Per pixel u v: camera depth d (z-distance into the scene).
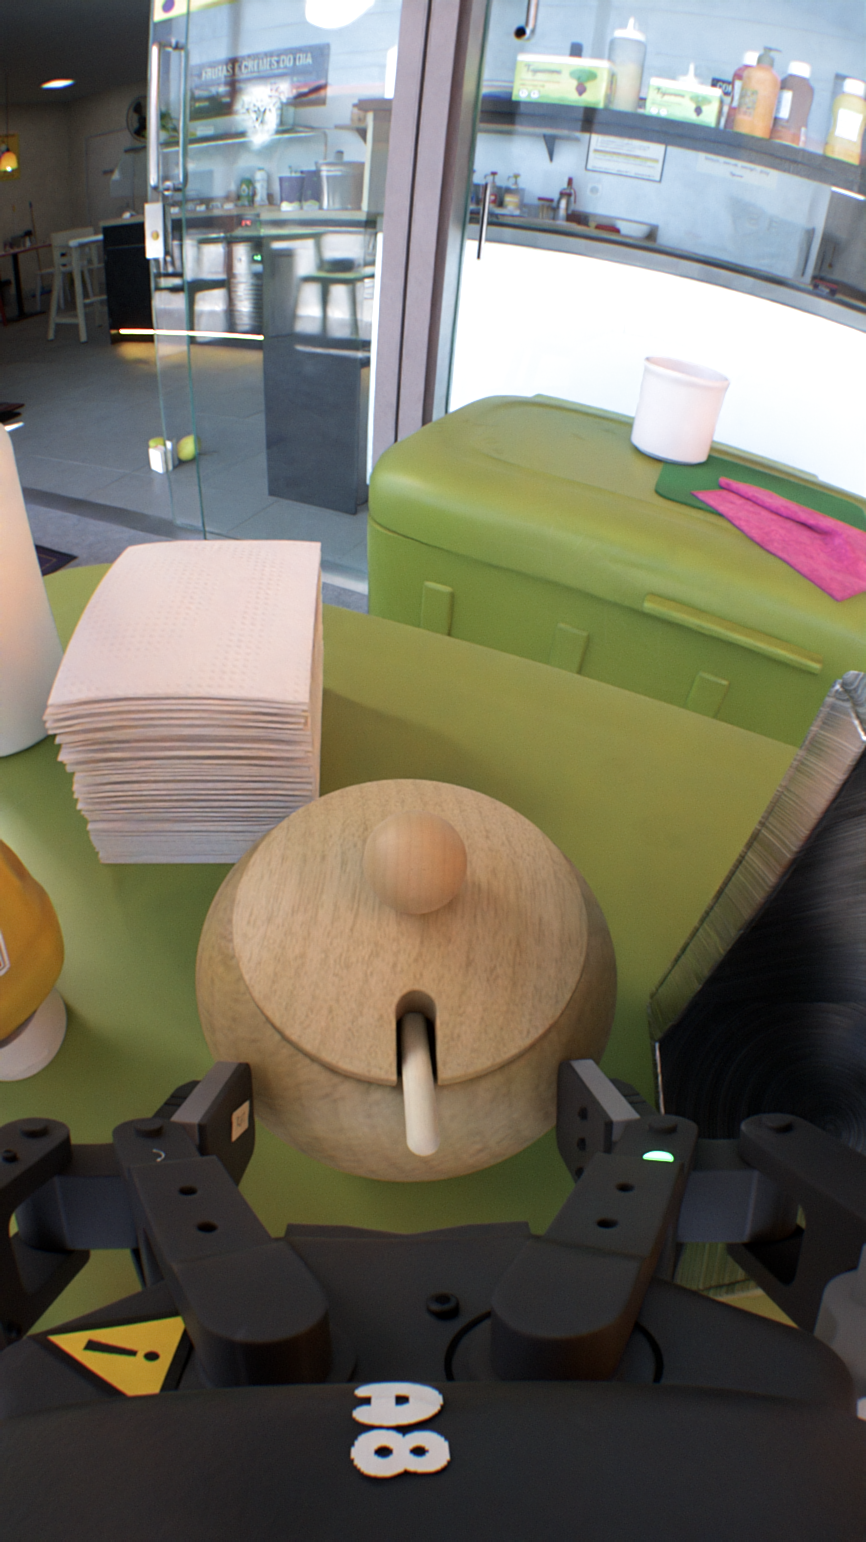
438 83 0.802
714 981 0.214
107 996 0.210
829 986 0.217
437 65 0.779
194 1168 0.076
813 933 0.193
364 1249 0.069
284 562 0.263
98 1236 0.083
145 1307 0.053
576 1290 0.050
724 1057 0.211
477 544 0.757
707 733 0.336
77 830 0.258
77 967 0.216
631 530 0.699
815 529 0.740
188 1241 0.059
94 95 5.248
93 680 0.201
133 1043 0.200
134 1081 0.191
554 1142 0.192
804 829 0.138
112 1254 0.151
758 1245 0.088
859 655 0.644
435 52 0.763
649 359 0.817
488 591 0.803
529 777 0.303
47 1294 0.071
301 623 0.236
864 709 0.120
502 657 0.364
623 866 0.272
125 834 0.238
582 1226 0.065
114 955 0.221
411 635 0.371
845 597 0.647
